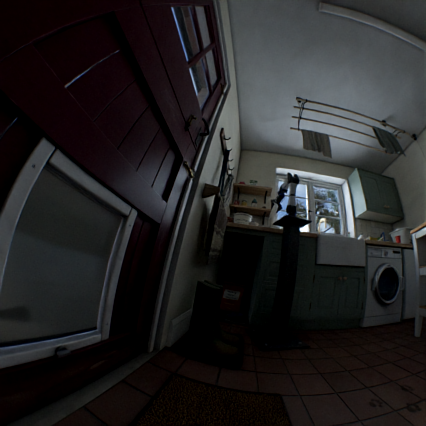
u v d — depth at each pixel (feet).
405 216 4.334
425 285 1.629
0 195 0.315
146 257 1.741
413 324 1.931
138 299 1.551
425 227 1.823
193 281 3.020
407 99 2.393
